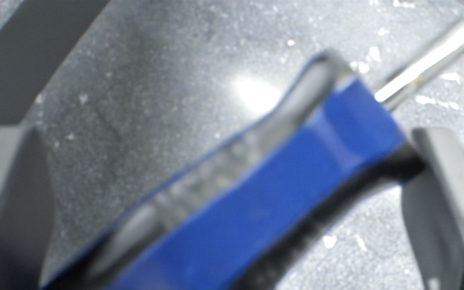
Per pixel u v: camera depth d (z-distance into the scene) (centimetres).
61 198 27.0
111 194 27.5
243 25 29.5
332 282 29.2
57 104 27.3
